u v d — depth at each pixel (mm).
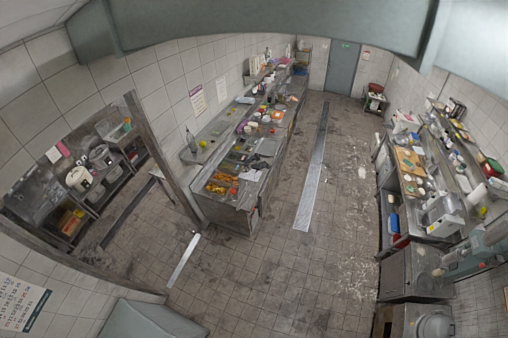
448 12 150
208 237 2408
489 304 595
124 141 2815
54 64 460
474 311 700
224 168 2223
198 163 1560
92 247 2138
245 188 1949
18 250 402
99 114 2615
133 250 2196
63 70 514
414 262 1307
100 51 490
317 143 3801
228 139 2471
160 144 1351
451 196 1240
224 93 2072
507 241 593
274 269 2094
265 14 300
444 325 718
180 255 2206
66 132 628
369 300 1700
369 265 2018
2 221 347
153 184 3086
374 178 3075
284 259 2182
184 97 1460
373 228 2393
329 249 2238
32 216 1532
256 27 327
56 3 218
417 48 235
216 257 2209
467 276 958
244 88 2548
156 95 1164
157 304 1606
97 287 883
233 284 1965
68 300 643
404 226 1602
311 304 1761
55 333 489
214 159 2243
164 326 1019
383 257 2066
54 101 524
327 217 2584
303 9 271
